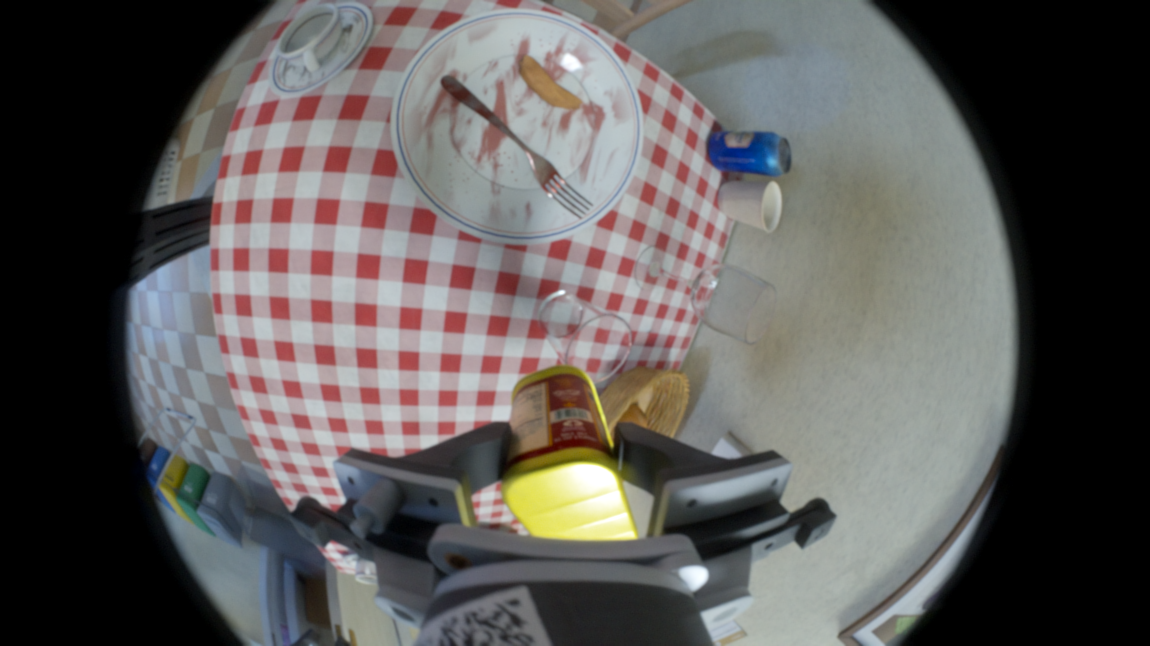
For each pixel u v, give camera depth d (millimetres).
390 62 124
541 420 129
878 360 209
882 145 145
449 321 273
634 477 107
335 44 71
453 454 89
